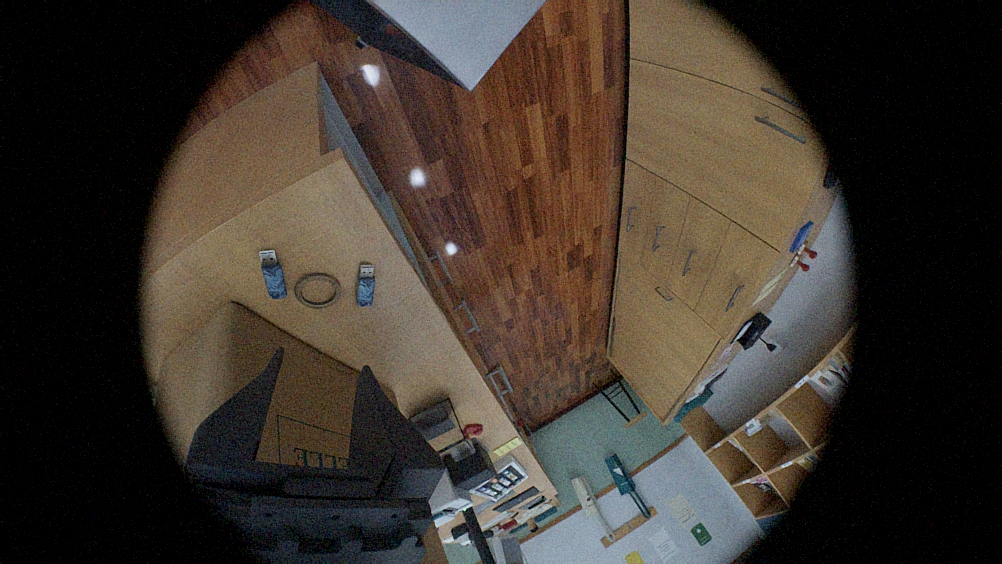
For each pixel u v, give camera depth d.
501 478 1.001
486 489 0.970
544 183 1.480
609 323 2.777
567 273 2.037
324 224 0.262
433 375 0.485
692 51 0.878
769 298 1.326
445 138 1.144
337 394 0.331
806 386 1.430
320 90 0.519
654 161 1.310
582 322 2.580
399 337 0.396
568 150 1.413
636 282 1.946
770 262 1.014
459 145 1.185
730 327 1.352
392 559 0.100
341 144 0.546
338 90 0.891
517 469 1.022
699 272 1.386
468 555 3.141
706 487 3.021
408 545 0.101
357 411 0.165
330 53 0.815
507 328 2.156
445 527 1.357
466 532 1.416
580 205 1.680
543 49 1.065
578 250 1.929
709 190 1.122
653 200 1.442
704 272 1.356
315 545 0.086
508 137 1.248
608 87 1.276
